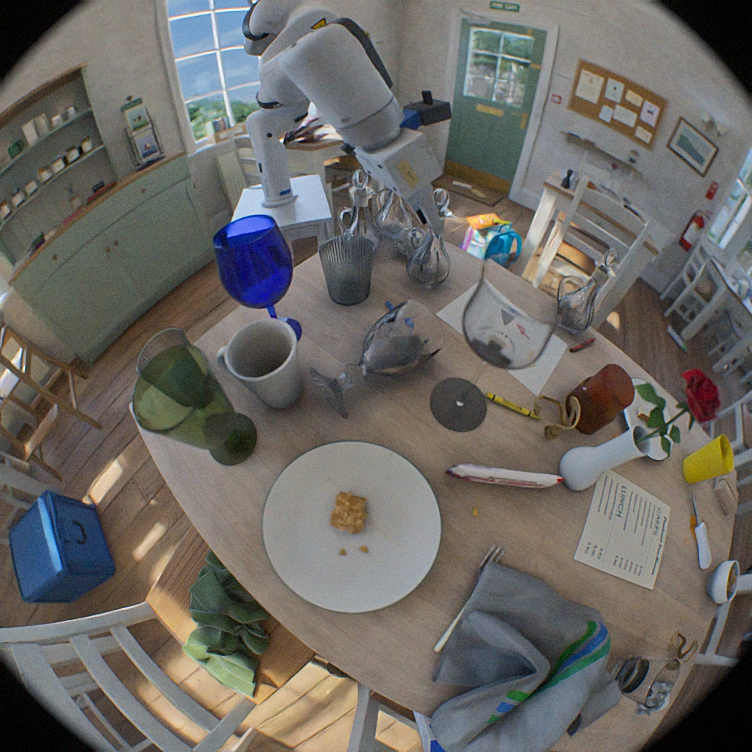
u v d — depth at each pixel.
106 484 0.899
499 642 0.141
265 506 0.271
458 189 2.486
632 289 1.764
